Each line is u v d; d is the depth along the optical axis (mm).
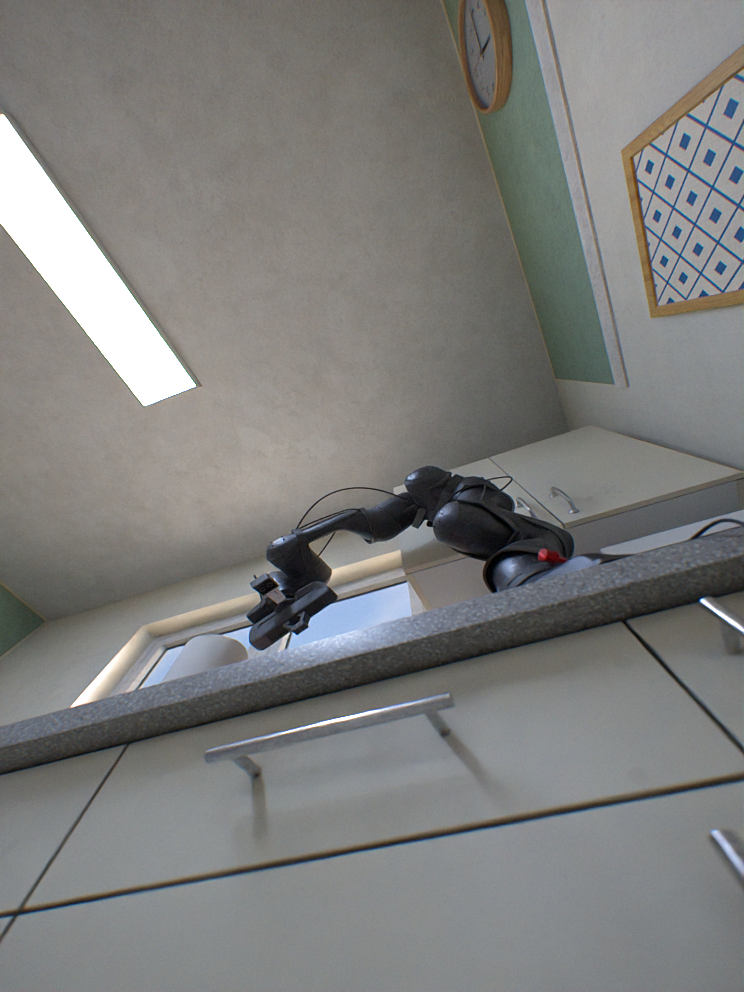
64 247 1594
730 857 169
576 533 974
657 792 232
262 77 1403
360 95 1427
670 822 216
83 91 1415
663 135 776
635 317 1129
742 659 284
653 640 322
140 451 2030
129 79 1402
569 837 225
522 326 1780
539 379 1886
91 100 1426
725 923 178
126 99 1426
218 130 1467
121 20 1337
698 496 930
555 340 1681
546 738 279
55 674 1824
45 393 1893
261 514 2204
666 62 724
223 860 278
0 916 301
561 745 272
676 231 849
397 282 1697
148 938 250
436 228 1611
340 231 1612
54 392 1892
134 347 1767
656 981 170
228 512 2196
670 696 277
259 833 287
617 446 1277
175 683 432
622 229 1019
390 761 303
